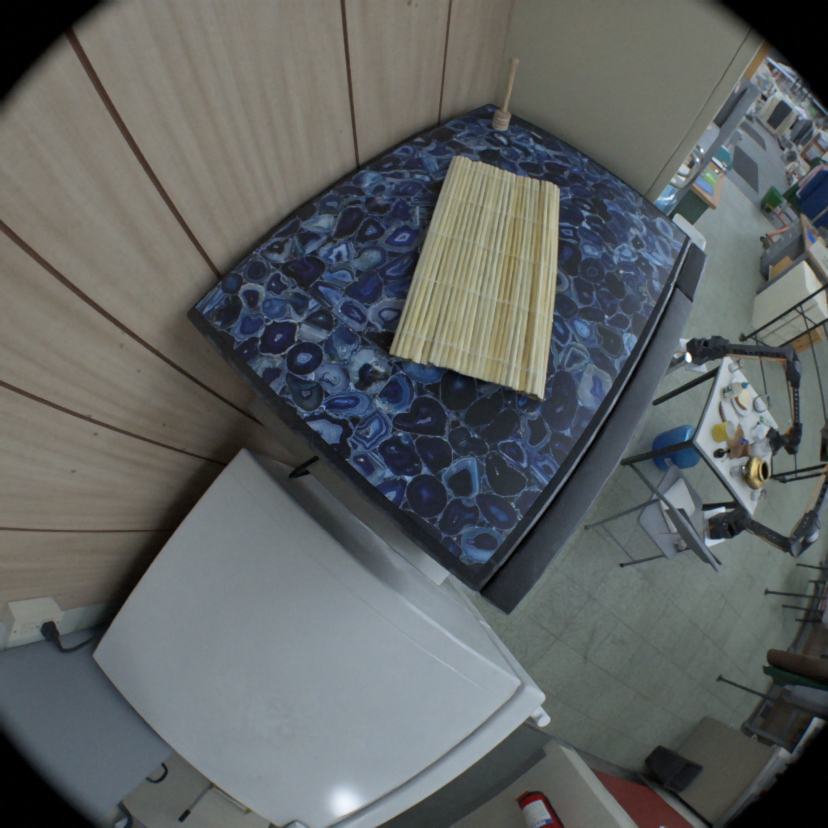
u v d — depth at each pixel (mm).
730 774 791
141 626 399
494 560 242
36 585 267
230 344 273
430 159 330
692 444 1300
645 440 1983
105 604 472
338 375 269
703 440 1227
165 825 564
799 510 1861
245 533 447
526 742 1519
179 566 430
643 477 1598
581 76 293
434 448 258
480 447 259
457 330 267
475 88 370
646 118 284
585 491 256
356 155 345
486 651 465
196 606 417
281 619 421
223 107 179
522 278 284
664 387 2071
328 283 287
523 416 265
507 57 331
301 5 135
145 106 128
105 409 287
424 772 369
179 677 383
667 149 300
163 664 386
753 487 1096
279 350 273
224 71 151
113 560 438
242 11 112
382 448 257
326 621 424
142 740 317
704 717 1450
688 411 2038
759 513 1865
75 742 198
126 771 229
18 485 203
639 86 249
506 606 235
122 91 104
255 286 286
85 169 126
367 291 286
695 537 1055
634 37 190
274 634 415
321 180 337
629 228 319
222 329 277
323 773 355
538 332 270
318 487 763
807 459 1977
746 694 1459
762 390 2114
